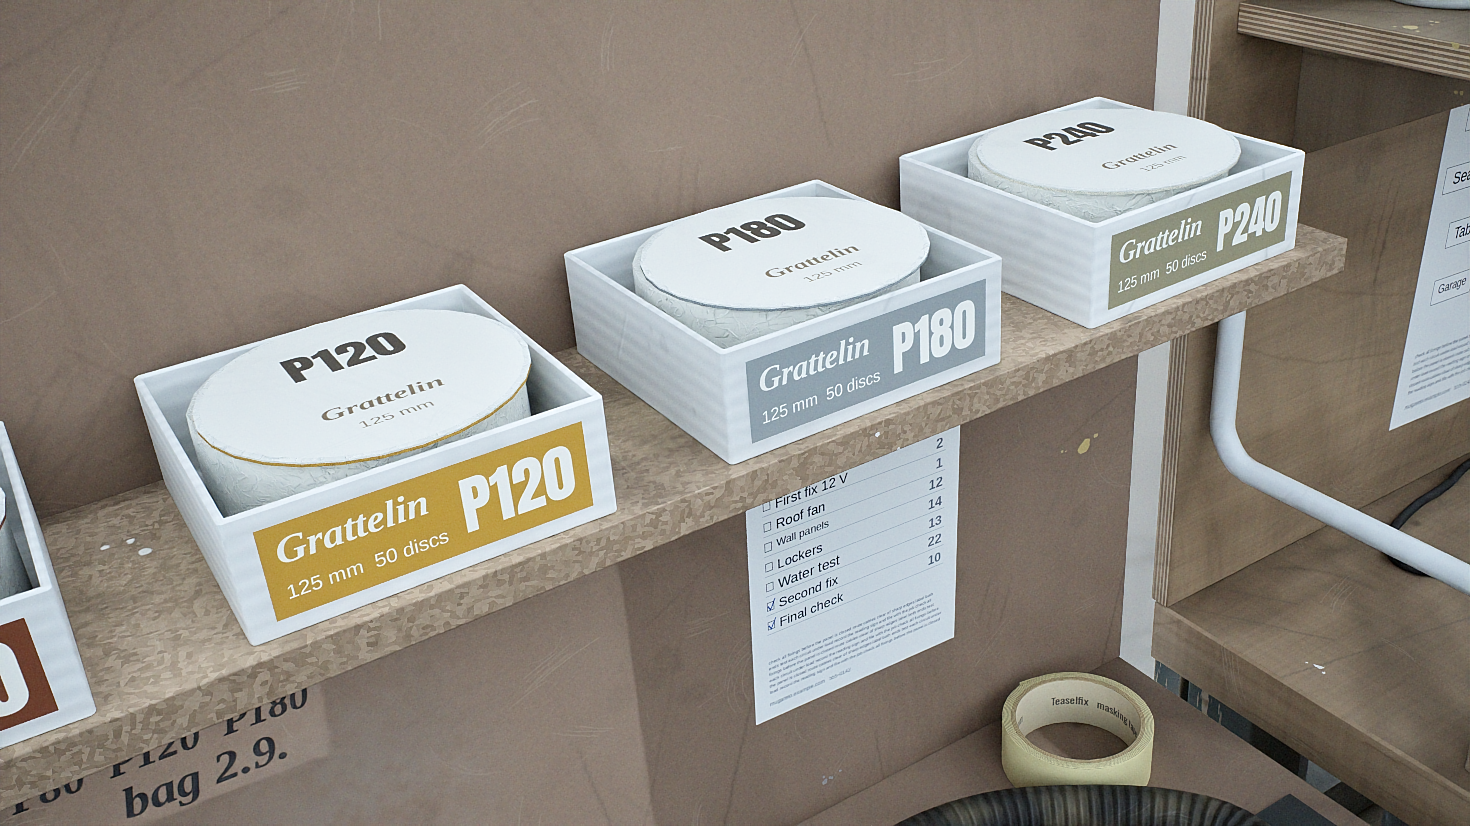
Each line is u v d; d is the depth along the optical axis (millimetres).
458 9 598
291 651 494
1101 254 645
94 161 545
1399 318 1049
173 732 481
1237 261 701
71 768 467
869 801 918
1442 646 970
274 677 494
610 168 663
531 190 646
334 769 704
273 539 483
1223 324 922
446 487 510
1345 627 995
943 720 944
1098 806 855
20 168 532
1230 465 956
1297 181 704
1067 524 937
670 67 660
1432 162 1000
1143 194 664
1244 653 979
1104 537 963
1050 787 871
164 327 582
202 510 497
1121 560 983
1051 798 862
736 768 856
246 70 562
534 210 650
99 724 466
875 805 914
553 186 651
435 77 603
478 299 617
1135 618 1688
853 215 659
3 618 442
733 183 702
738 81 682
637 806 823
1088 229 640
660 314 590
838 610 852
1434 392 1112
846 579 846
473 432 520
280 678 495
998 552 911
